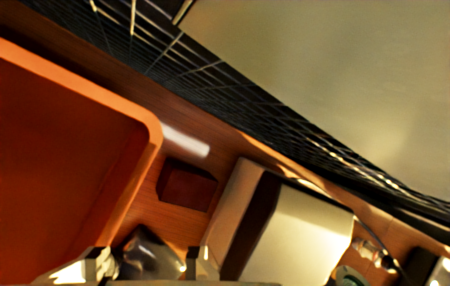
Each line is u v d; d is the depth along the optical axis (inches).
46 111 11.44
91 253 6.91
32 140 11.46
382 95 3.20
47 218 12.27
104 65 12.08
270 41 3.24
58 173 12.06
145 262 13.33
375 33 2.24
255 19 2.93
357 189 27.30
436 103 2.86
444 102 2.78
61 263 12.80
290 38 2.94
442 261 22.82
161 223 14.70
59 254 12.78
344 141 6.27
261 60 3.95
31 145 11.48
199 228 15.76
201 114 14.39
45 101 11.36
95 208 12.08
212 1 3.04
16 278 12.32
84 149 12.27
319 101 4.43
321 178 19.07
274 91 5.13
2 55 6.75
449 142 3.65
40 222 12.20
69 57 11.52
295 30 2.75
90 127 12.19
